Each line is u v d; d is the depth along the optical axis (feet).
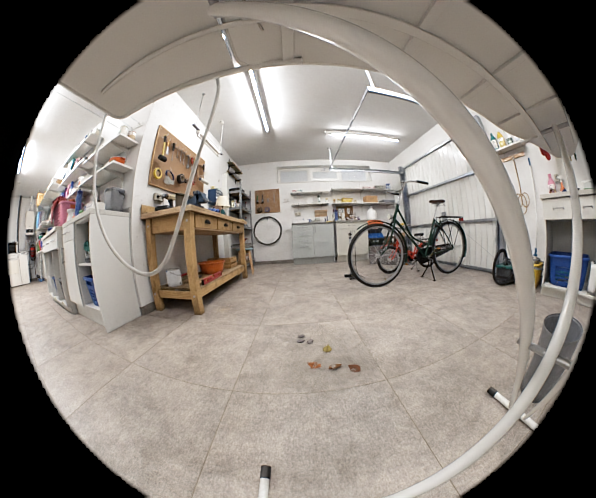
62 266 1.911
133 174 3.370
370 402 1.438
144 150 3.546
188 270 4.050
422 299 4.207
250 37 0.361
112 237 2.776
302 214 13.695
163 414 0.980
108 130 3.143
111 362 1.382
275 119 7.791
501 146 3.191
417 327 2.889
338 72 4.593
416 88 0.175
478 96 0.455
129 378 1.284
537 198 2.216
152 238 4.048
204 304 4.961
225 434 0.998
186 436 0.810
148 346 2.271
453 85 0.484
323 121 8.212
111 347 1.753
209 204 8.604
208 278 4.994
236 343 2.922
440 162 7.591
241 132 8.579
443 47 0.243
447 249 5.820
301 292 6.123
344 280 7.367
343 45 0.179
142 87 0.416
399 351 2.306
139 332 2.663
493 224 4.749
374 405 1.378
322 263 12.593
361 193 13.758
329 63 0.568
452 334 2.286
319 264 12.226
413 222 11.356
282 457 0.805
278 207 13.534
